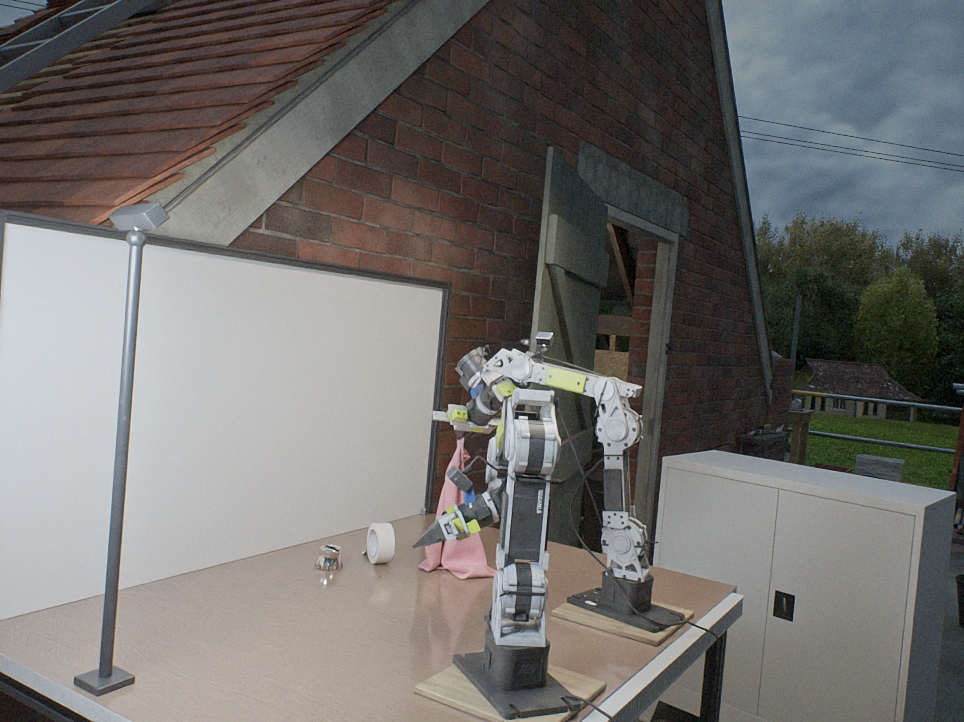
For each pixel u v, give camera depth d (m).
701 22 4.280
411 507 2.371
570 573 1.943
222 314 1.728
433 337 2.385
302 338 1.934
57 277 1.421
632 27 3.547
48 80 2.755
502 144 2.747
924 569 2.593
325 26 2.062
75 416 1.473
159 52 2.391
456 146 2.522
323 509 2.052
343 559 1.899
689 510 3.033
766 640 2.833
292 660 1.330
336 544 2.017
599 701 1.278
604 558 2.101
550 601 1.729
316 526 2.036
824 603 2.710
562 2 2.996
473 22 2.533
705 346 4.873
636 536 1.638
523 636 1.260
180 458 1.672
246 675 1.263
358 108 2.095
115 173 1.647
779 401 6.693
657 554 3.112
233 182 1.781
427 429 2.402
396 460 2.289
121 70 2.367
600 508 5.231
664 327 4.284
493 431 2.864
